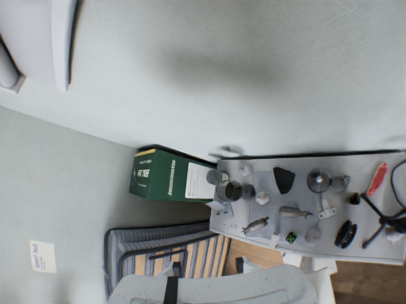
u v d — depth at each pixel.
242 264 0.146
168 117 0.367
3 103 0.254
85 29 0.106
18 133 0.362
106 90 0.256
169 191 0.682
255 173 0.603
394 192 0.166
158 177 0.646
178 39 0.137
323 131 0.274
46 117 0.433
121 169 0.790
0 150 0.284
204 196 0.864
